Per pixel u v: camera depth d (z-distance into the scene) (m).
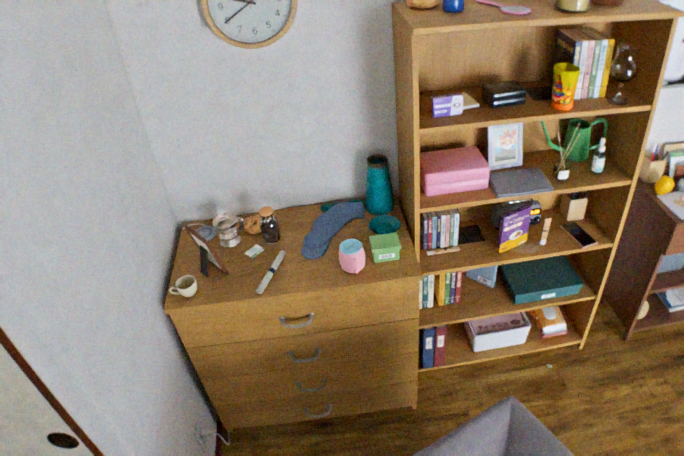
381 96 1.668
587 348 2.189
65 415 1.066
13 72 0.893
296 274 1.604
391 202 1.795
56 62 1.071
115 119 1.404
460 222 1.996
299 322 1.631
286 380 1.818
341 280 1.563
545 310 2.201
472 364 2.205
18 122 0.899
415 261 1.597
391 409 2.072
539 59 1.607
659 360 2.078
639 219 1.925
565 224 1.906
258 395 1.862
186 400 1.692
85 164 1.181
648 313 2.153
